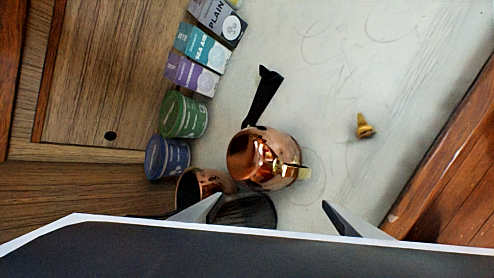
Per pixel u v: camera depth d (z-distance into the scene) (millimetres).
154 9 393
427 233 766
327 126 257
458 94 177
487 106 143
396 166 201
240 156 230
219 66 422
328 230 239
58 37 318
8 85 299
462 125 150
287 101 308
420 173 164
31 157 359
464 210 708
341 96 250
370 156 219
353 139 233
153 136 460
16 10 274
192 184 356
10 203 283
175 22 429
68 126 380
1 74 290
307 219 259
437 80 189
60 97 354
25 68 308
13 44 285
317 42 285
